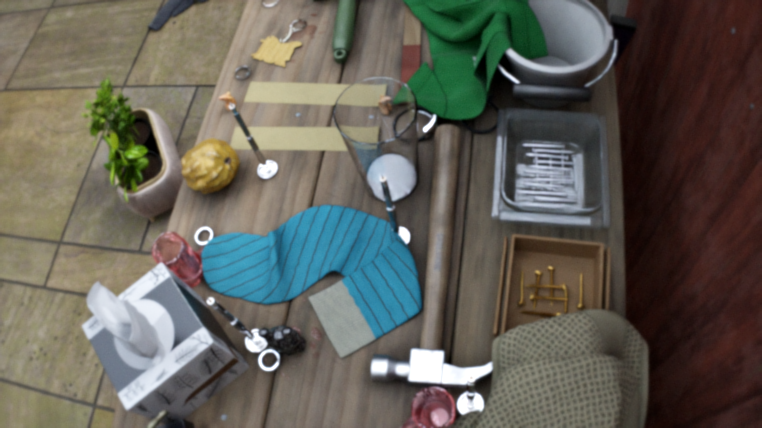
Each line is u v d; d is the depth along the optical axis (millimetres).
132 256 1654
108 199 1762
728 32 565
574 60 756
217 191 764
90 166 1843
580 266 642
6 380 1531
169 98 1916
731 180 570
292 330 596
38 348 1559
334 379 630
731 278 551
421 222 701
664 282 805
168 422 612
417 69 803
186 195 769
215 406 633
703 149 639
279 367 644
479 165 725
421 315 649
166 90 1936
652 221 891
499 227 683
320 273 685
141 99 1936
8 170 1896
